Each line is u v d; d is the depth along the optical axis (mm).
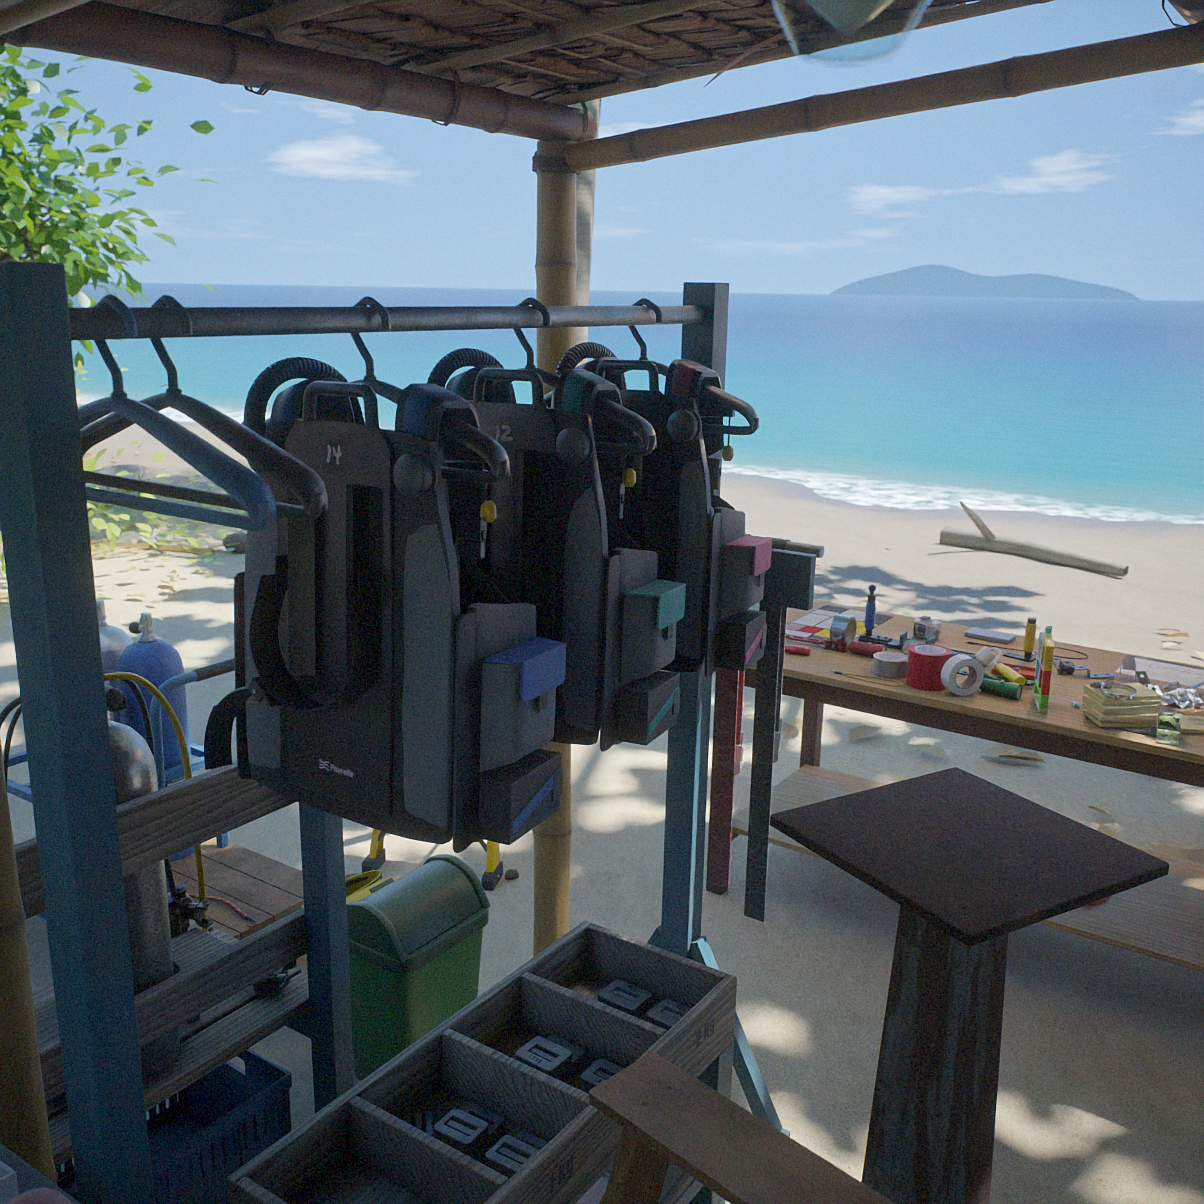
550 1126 1982
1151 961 3413
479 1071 2056
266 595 1610
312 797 1696
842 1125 2719
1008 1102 2806
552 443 1789
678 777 2513
